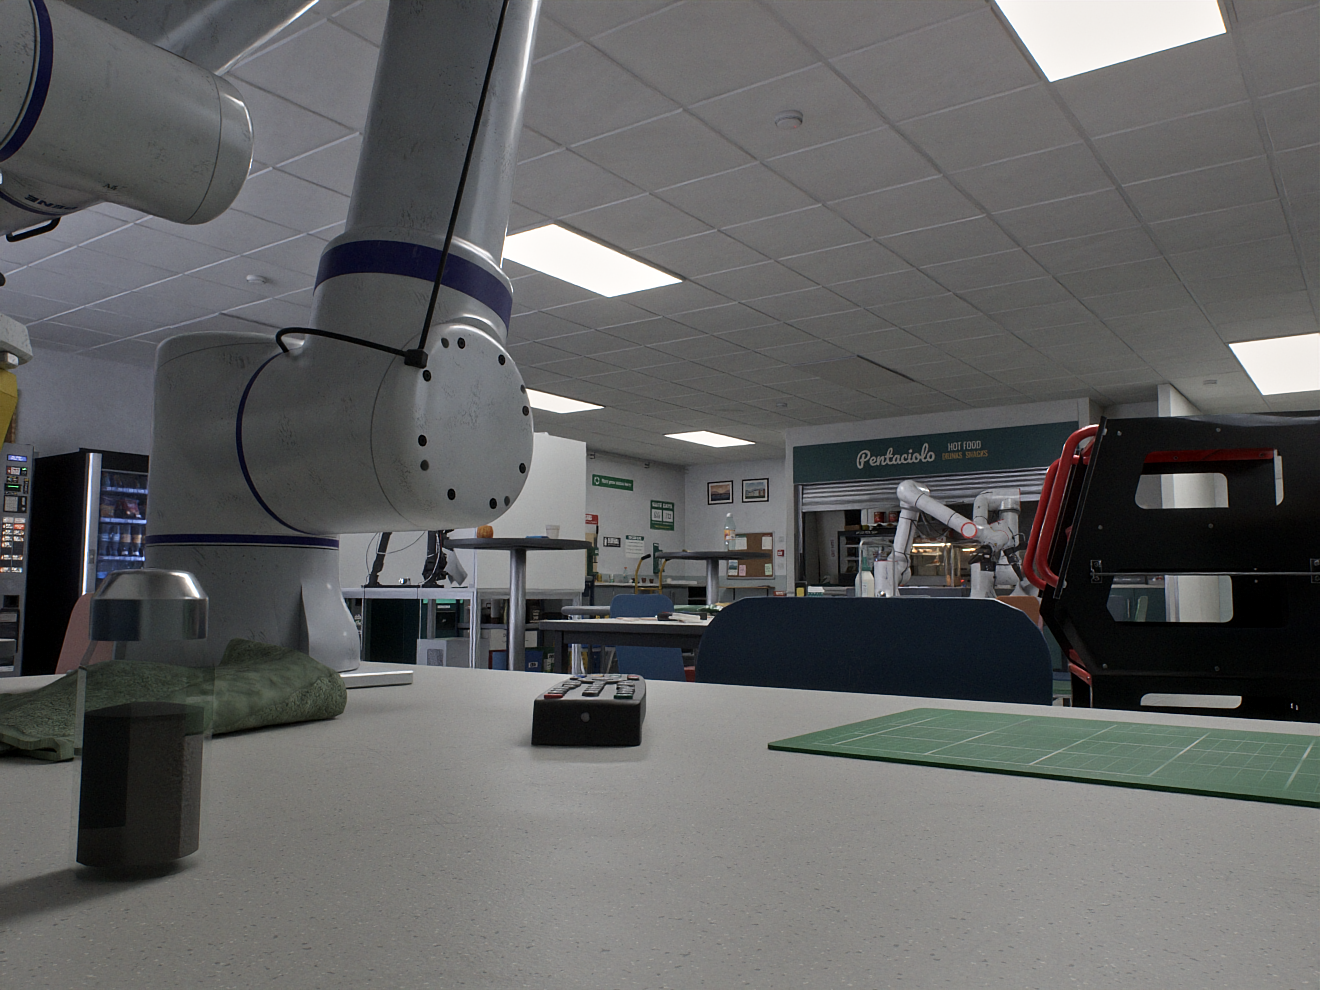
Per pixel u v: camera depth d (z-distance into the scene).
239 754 0.508
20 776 0.447
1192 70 3.694
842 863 0.306
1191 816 0.374
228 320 7.057
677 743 0.549
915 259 5.775
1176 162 4.476
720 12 3.331
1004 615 1.004
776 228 5.292
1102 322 7.113
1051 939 0.240
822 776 0.451
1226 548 2.011
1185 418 2.052
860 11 3.323
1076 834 0.344
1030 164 4.499
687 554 5.598
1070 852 0.320
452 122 0.824
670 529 14.781
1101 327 7.232
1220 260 5.783
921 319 7.034
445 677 0.972
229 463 0.808
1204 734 0.578
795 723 0.636
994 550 4.915
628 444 12.979
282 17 0.885
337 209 5.053
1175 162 4.476
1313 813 0.380
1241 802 0.399
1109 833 0.346
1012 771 0.457
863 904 0.266
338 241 0.796
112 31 0.593
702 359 8.255
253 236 5.443
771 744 0.532
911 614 1.058
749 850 0.321
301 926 0.247
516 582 4.553
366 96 3.903
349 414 0.736
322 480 0.764
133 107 0.591
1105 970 0.220
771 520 14.246
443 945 0.234
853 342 7.682
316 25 3.420
